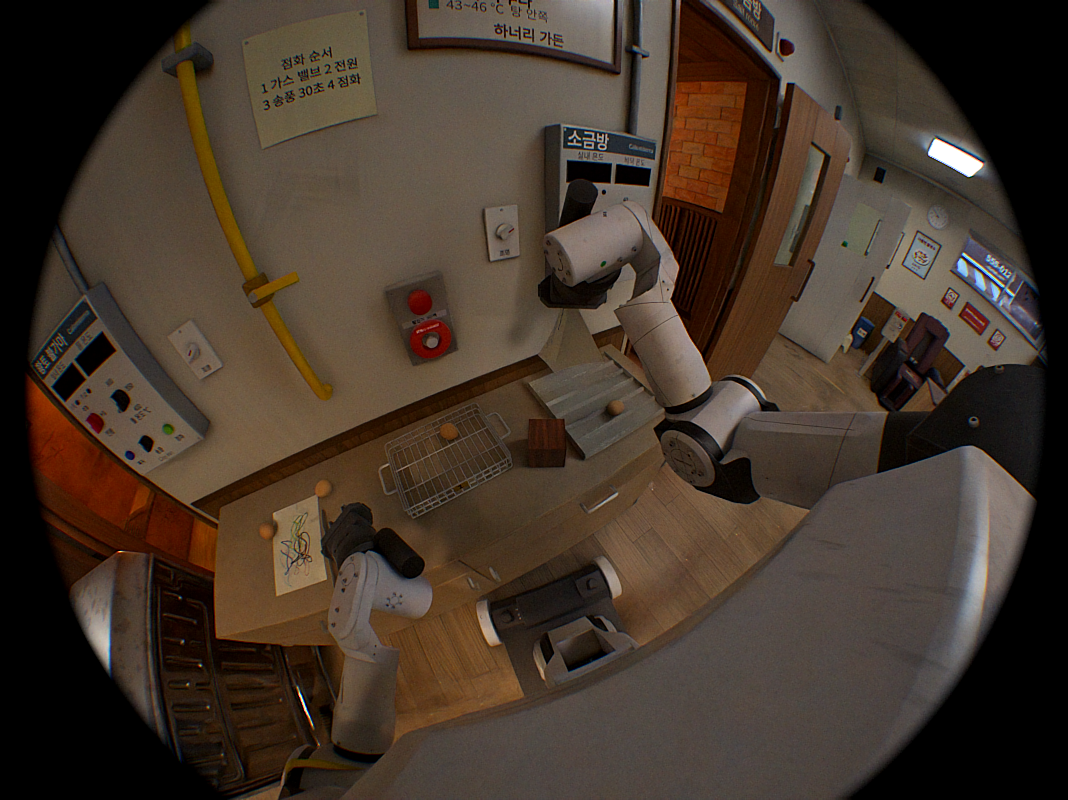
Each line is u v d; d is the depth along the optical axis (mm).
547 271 648
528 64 304
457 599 835
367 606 220
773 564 55
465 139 372
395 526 539
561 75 339
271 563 427
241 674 316
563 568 1139
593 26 262
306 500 559
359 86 222
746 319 1352
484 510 576
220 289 287
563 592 914
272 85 144
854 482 62
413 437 679
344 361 532
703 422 252
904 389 1464
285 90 163
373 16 142
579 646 424
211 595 413
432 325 553
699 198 1622
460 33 217
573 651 417
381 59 206
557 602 887
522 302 693
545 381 841
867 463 104
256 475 533
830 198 817
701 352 1550
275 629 351
